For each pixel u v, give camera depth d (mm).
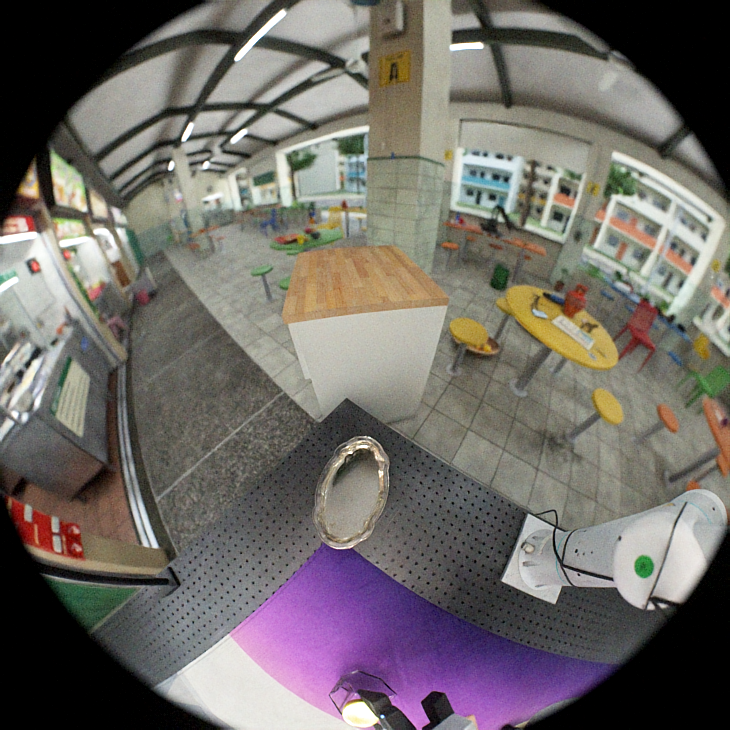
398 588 320
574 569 179
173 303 2836
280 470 516
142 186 5053
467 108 2303
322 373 947
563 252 2961
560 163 2081
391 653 208
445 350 1947
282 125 4122
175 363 1796
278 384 1648
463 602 283
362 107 3203
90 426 828
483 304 2605
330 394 1068
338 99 2917
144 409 1361
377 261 1067
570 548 220
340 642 226
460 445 1294
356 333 830
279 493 471
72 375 810
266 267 2374
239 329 2190
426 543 393
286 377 1702
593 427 1272
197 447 1203
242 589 286
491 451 1247
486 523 412
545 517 885
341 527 421
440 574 337
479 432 1353
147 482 937
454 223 3237
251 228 7513
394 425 1413
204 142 4103
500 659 157
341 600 299
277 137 4934
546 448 1213
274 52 1148
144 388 1531
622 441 1122
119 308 2712
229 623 216
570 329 984
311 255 1167
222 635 188
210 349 1952
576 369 1766
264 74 1678
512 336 2131
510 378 1698
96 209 1695
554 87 1027
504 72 1185
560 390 1579
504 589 286
